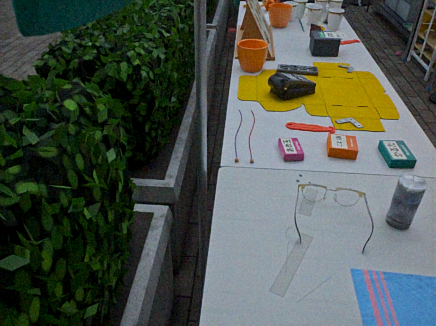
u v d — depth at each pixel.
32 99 0.769
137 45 1.265
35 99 0.772
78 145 0.717
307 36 1.896
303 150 1.074
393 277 0.677
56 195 0.623
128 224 1.105
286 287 0.659
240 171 0.926
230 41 3.995
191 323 1.413
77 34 1.340
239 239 0.748
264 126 1.181
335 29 1.986
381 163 1.026
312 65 1.587
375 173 0.990
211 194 2.004
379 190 0.871
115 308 0.938
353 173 0.924
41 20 0.131
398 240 0.748
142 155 1.337
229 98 1.335
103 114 0.823
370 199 0.846
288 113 1.249
